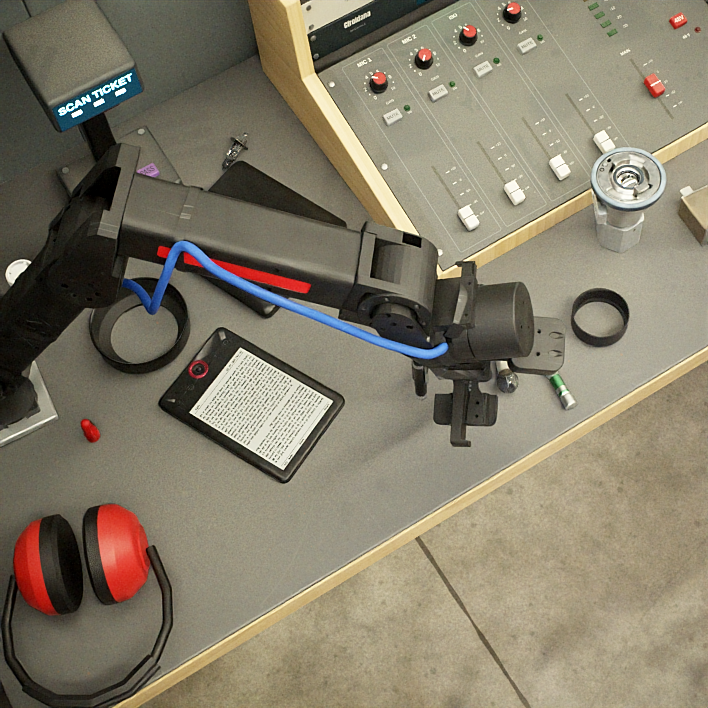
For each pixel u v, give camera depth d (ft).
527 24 4.517
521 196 4.270
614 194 4.063
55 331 3.494
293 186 4.575
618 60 4.494
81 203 3.167
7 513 4.026
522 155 4.364
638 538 6.408
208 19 4.679
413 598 6.349
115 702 3.570
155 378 4.227
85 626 3.821
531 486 6.594
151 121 4.780
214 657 3.818
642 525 6.440
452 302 3.222
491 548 6.445
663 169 4.066
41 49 3.912
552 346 3.426
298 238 3.069
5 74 4.356
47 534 3.660
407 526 3.897
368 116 4.377
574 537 6.438
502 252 4.341
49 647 3.797
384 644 6.245
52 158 4.730
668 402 6.768
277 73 4.666
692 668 6.067
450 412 3.657
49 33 3.943
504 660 6.158
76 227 3.130
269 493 3.987
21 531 3.992
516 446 3.998
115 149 3.031
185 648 3.762
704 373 6.836
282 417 4.089
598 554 6.384
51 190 4.655
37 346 3.595
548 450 4.028
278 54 4.511
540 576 6.352
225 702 6.167
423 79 4.431
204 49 4.789
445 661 6.179
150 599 3.846
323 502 3.957
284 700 6.149
